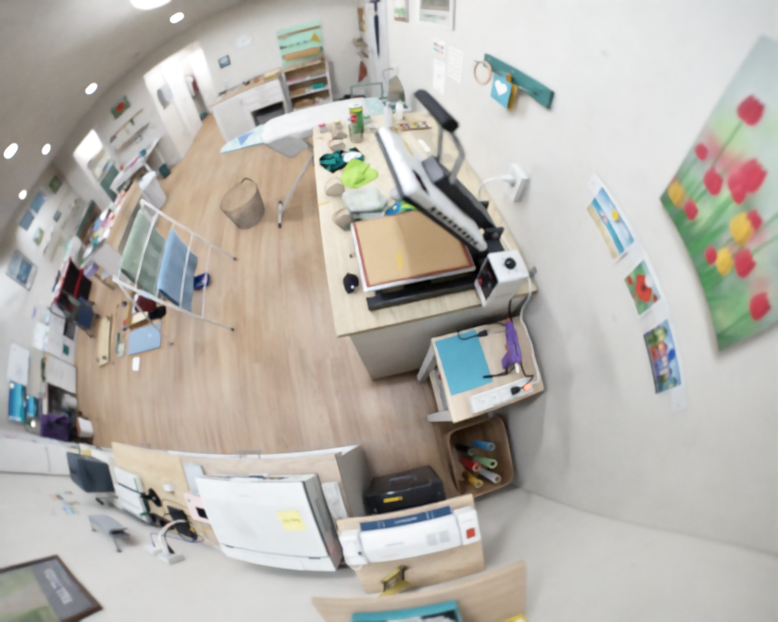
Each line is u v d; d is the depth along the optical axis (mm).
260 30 1380
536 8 174
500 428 1267
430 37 758
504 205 919
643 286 366
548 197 647
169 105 1957
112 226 1402
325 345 1732
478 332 936
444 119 344
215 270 1979
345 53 2231
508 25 320
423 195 446
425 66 1007
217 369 1680
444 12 495
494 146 822
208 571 398
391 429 1537
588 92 281
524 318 987
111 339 1777
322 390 1630
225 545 525
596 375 584
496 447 1322
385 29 1155
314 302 1840
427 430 1527
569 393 729
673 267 262
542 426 921
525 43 334
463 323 997
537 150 602
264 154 2546
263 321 1802
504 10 268
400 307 835
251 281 1921
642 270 360
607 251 474
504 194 891
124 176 1995
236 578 422
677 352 266
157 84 1362
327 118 1340
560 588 206
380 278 733
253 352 1723
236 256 2015
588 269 566
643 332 382
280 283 1903
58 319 1336
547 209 673
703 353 184
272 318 1808
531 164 662
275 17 1247
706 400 156
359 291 858
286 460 833
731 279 94
